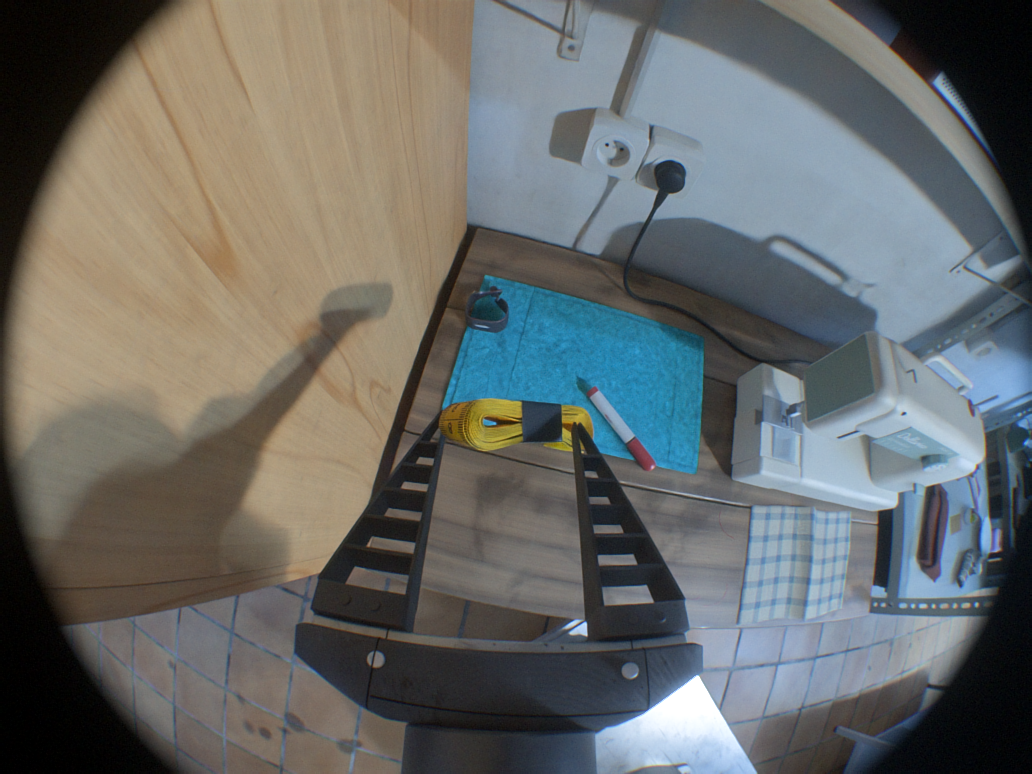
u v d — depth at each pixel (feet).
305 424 0.820
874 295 1.592
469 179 1.758
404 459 0.549
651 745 1.341
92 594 0.214
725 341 1.909
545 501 1.520
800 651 3.476
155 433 0.354
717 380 1.836
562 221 1.910
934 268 1.197
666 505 1.569
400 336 1.417
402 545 1.386
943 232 0.995
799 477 1.430
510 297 1.824
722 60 0.899
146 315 0.307
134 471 0.315
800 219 1.404
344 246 0.788
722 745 1.334
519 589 1.381
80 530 0.212
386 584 3.421
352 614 0.345
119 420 0.286
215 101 0.283
